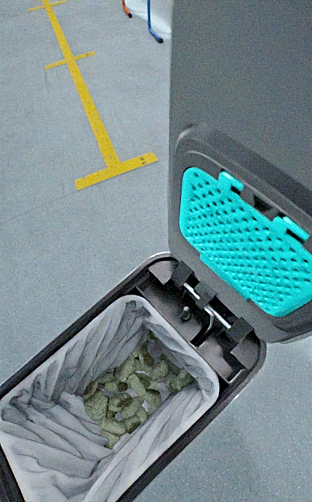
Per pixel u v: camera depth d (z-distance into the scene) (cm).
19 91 117.1
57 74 120.9
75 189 83.6
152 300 35.4
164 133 92.3
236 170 12.8
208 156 13.7
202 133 13.3
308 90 8.0
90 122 98.7
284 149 10.4
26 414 31.3
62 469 29.1
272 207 12.3
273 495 45.5
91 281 69.1
